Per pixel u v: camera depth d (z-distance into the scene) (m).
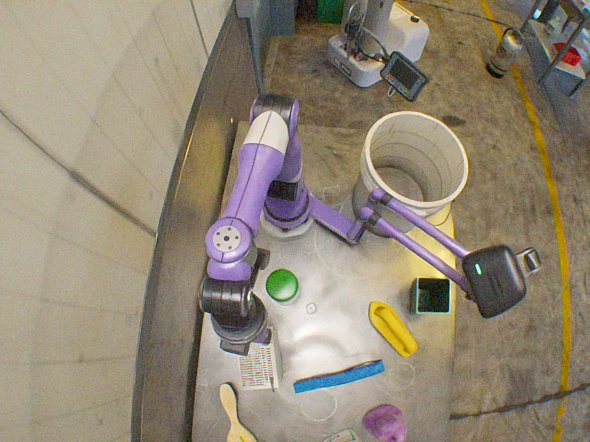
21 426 0.165
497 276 0.329
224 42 0.745
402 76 1.721
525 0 2.894
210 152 0.756
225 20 0.716
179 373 0.603
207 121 0.708
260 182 0.351
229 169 0.897
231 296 0.284
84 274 0.310
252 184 0.344
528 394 1.349
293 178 0.577
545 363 1.414
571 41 1.684
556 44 1.998
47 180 0.245
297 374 0.691
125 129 0.380
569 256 1.670
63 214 0.273
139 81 0.395
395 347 0.681
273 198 0.683
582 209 1.803
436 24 2.496
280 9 2.133
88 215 0.318
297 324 0.738
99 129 0.323
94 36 0.276
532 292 1.595
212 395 0.666
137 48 0.371
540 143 2.011
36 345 0.218
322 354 0.710
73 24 0.237
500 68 2.139
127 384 0.388
